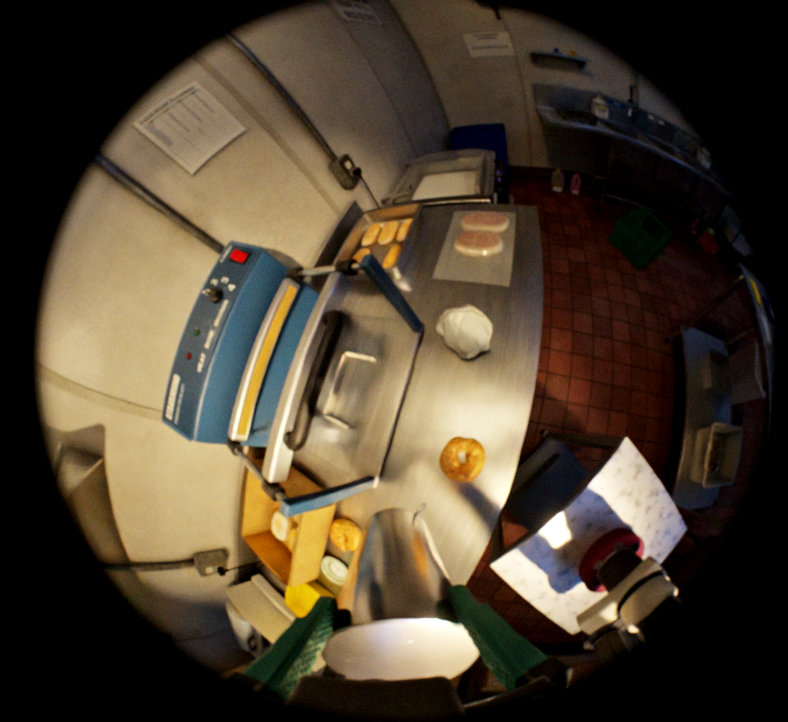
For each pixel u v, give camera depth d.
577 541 0.261
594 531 0.252
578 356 1.077
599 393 0.959
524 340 0.414
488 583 0.803
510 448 0.361
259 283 0.338
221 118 0.173
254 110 0.232
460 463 0.377
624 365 0.922
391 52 0.412
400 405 0.459
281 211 0.484
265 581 0.407
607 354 0.993
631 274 1.009
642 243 0.816
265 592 0.354
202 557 0.273
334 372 0.543
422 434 0.436
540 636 0.407
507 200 0.804
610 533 0.224
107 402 0.143
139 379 0.229
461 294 0.505
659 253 0.880
